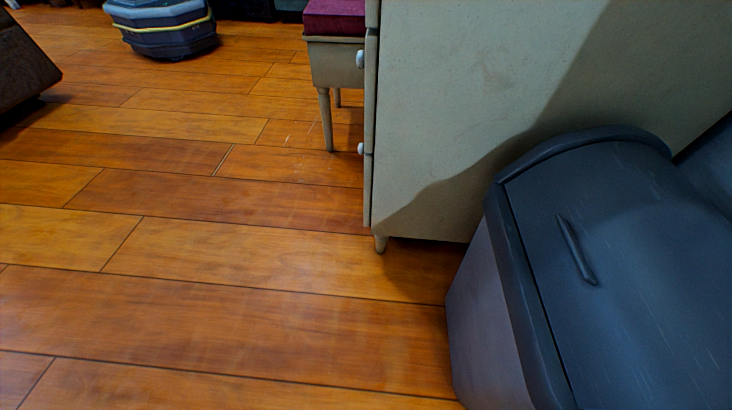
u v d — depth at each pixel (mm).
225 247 748
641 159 282
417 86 342
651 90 320
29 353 570
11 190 863
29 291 655
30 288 660
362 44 711
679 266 210
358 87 805
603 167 287
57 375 547
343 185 915
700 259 209
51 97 1230
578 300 243
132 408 516
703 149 376
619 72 307
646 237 231
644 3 257
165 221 800
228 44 1685
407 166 453
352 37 692
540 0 262
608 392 202
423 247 764
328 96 848
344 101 1273
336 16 657
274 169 958
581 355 225
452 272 716
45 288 661
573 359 229
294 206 850
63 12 2000
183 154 998
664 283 208
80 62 1470
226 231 782
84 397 525
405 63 321
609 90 324
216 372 557
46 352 572
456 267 726
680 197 247
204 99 1253
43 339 588
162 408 517
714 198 359
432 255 748
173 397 528
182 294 660
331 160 997
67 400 521
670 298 201
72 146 1011
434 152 424
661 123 352
